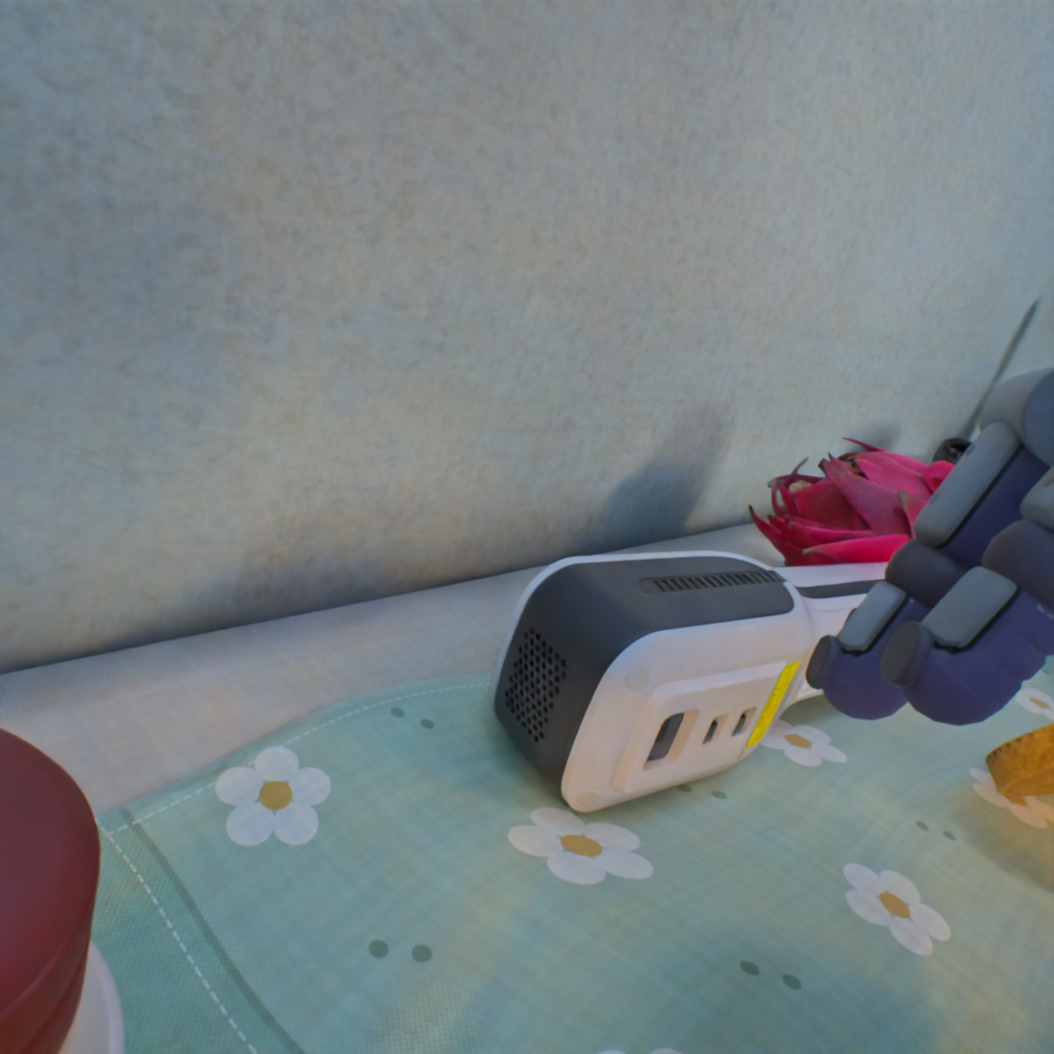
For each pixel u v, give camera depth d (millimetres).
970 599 113
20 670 254
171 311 234
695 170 369
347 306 274
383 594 357
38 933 59
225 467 271
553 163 308
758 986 211
